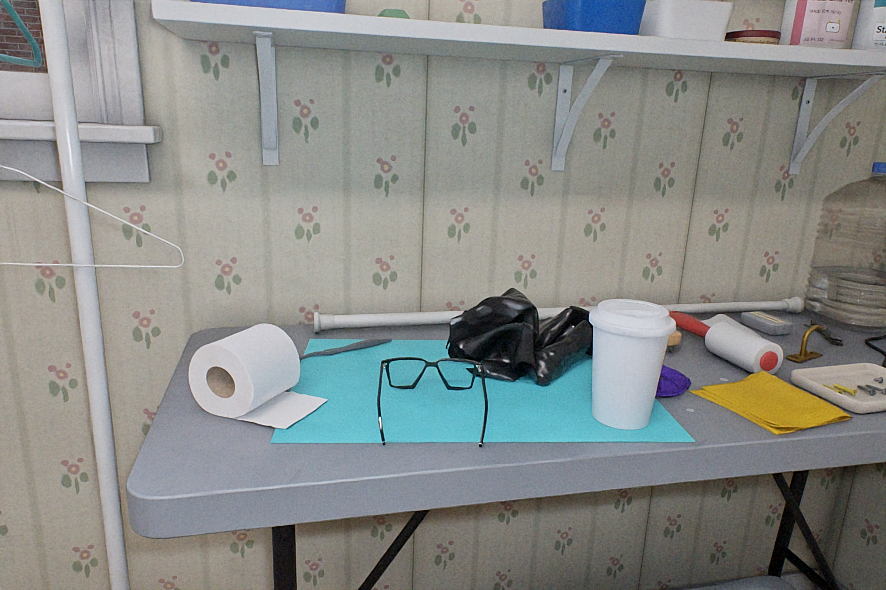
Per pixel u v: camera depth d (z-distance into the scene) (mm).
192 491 584
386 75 1008
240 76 960
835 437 742
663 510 1383
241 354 702
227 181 996
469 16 1013
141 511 579
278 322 1075
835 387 865
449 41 827
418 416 742
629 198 1163
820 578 1230
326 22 775
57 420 1036
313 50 974
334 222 1052
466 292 1139
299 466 631
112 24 893
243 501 593
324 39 858
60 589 1114
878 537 1389
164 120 953
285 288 1063
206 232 1010
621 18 909
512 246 1136
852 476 1447
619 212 1166
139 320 1022
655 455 689
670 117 1139
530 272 1158
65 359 1013
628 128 1126
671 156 1160
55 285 980
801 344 982
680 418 766
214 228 1011
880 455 767
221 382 742
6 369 997
